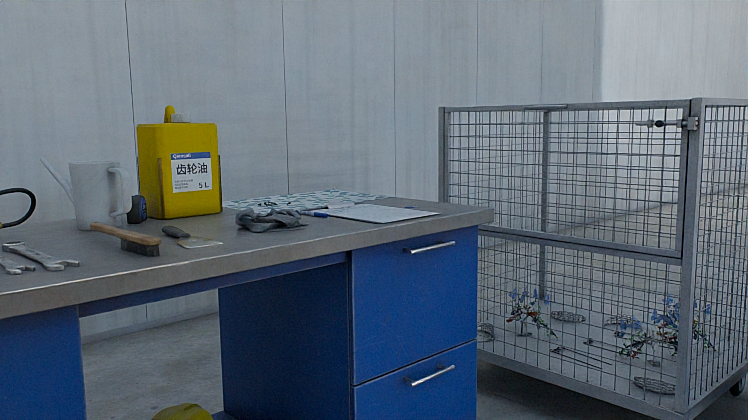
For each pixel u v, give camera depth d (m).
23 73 2.890
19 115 2.894
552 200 6.104
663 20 7.397
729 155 9.334
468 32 5.010
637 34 6.985
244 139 3.707
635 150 7.222
